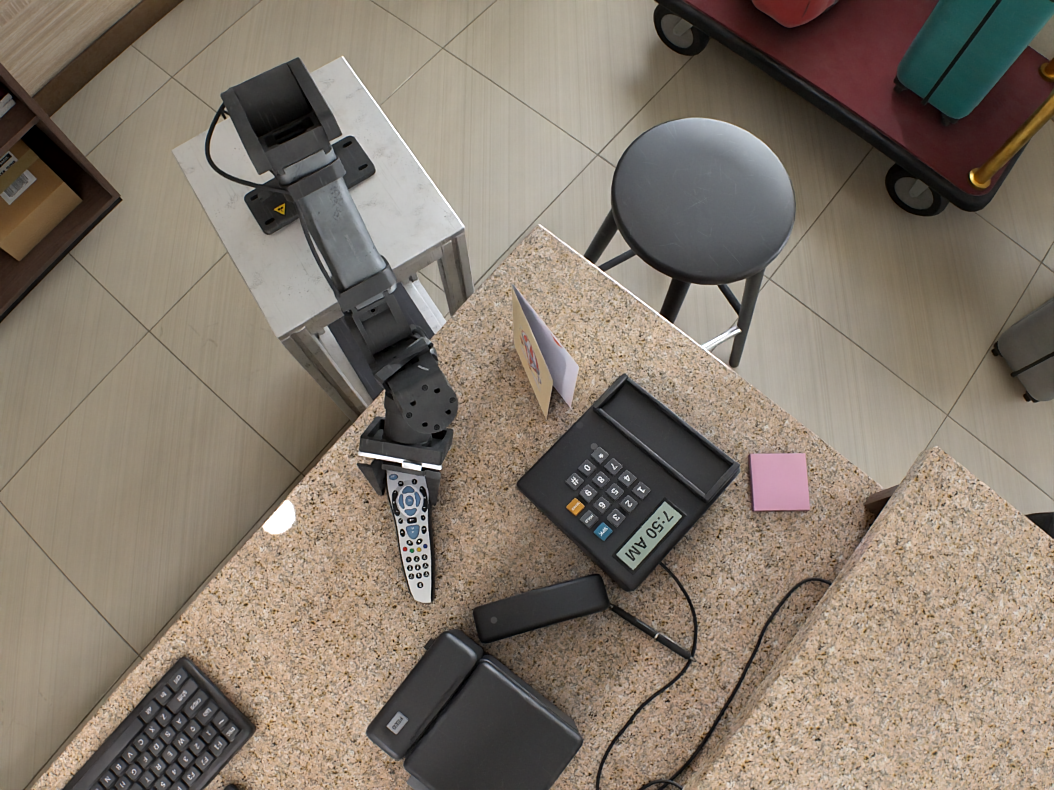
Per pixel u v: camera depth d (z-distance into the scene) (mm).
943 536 801
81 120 2201
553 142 2183
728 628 956
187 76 2245
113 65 2258
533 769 784
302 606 958
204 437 1933
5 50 1940
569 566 976
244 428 1941
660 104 2225
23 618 1797
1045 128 2235
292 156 686
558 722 800
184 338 2008
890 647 769
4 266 1935
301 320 1043
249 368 1986
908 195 2071
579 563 977
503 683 809
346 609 957
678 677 935
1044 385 1855
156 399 1960
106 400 1958
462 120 2201
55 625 1794
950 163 1853
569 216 2117
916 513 808
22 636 1784
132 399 1959
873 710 751
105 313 2025
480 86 2235
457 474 1007
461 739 792
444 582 969
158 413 1949
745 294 1596
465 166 2158
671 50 2281
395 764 907
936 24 1645
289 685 930
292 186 694
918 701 754
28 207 1874
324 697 927
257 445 1929
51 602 1810
